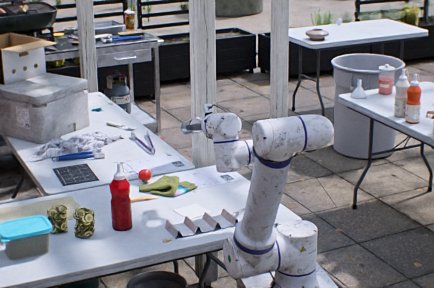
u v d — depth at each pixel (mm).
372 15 8739
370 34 6853
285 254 3042
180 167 3977
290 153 2668
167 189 3676
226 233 3285
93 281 4304
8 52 4427
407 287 4294
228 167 3169
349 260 4600
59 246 3186
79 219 3231
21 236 3036
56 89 4355
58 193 3708
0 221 3401
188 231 3290
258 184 2761
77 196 3655
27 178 5831
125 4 7655
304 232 3069
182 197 3634
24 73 4543
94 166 4006
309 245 3065
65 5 7442
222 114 3165
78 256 3106
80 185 3777
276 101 5764
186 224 3343
